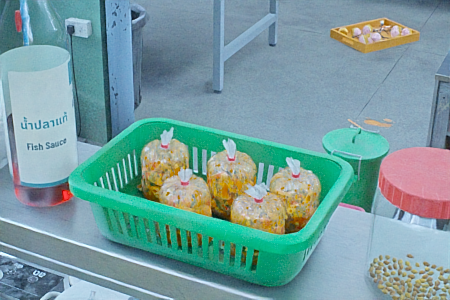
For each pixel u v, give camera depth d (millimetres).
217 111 4220
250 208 802
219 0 4164
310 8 5813
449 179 661
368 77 4666
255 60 4874
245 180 784
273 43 5075
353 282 729
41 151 796
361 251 773
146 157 805
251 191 796
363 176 3108
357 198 3159
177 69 4730
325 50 5047
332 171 792
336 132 3227
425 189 646
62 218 818
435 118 2385
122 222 750
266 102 4329
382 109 4273
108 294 1233
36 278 1523
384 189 669
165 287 701
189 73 4678
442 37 5322
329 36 5282
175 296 701
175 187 815
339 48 5085
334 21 5561
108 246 775
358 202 3170
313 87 4520
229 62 4839
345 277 736
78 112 3861
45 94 770
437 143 2417
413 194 639
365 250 774
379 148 3106
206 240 713
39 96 768
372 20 5421
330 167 793
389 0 6041
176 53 4963
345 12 5748
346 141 3121
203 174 864
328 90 4486
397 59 4935
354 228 809
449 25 5553
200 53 4967
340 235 797
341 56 4959
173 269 744
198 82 4560
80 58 3711
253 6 5831
